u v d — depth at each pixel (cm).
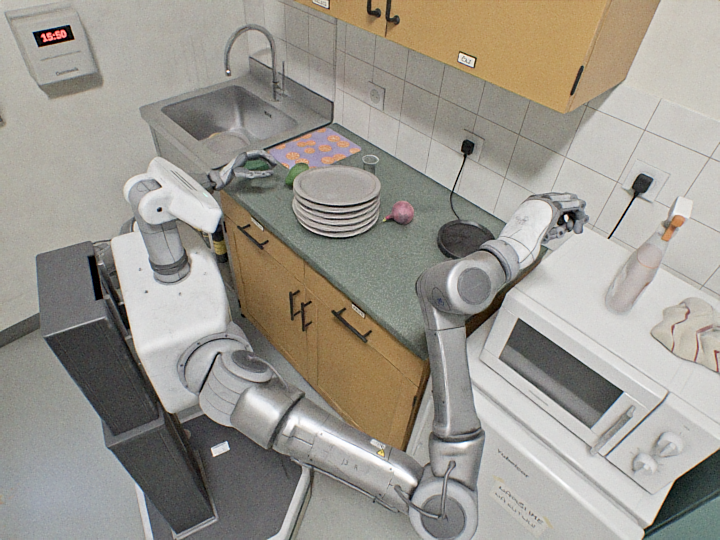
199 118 211.5
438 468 67.9
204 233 228.2
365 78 169.0
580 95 92.1
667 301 101.0
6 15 145.6
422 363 120.9
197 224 73.2
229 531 140.3
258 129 219.1
